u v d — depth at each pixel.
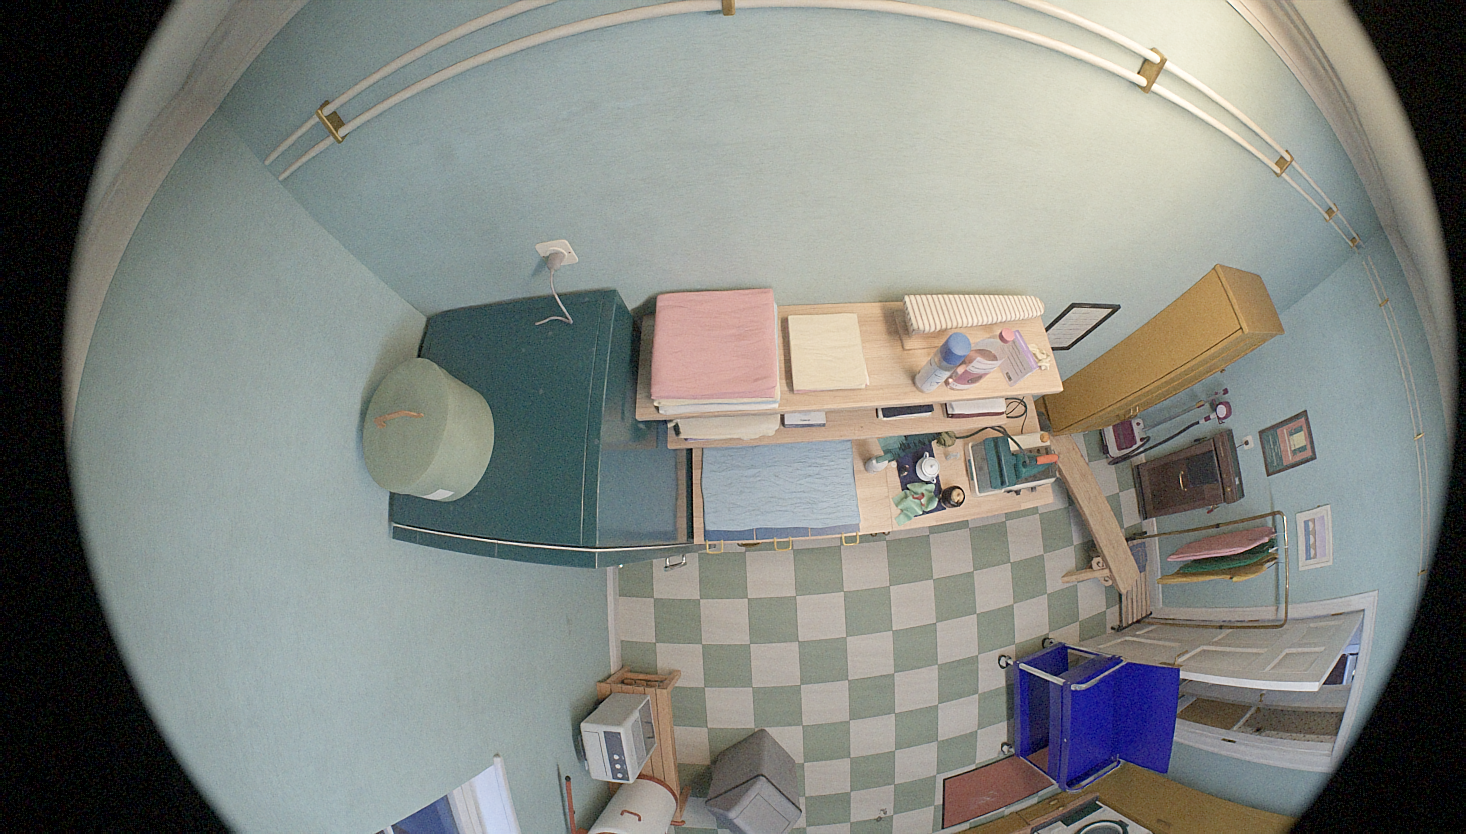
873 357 1.035
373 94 0.359
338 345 0.648
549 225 0.743
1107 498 2.411
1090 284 0.993
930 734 1.886
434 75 0.363
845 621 2.245
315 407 0.570
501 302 0.976
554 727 1.262
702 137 0.595
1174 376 1.083
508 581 1.274
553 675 1.401
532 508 0.750
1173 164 0.520
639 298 1.028
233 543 0.278
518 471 0.780
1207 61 0.272
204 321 0.257
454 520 0.735
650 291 1.003
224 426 0.308
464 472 0.716
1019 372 0.935
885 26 0.412
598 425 0.817
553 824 0.916
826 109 0.552
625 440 0.956
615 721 1.367
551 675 1.385
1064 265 0.916
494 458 0.791
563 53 0.417
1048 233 0.802
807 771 1.835
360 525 0.661
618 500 0.869
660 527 1.196
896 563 2.369
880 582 2.328
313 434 0.557
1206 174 0.506
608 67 0.454
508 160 0.573
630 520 0.933
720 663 2.159
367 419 0.651
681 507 1.525
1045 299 1.084
